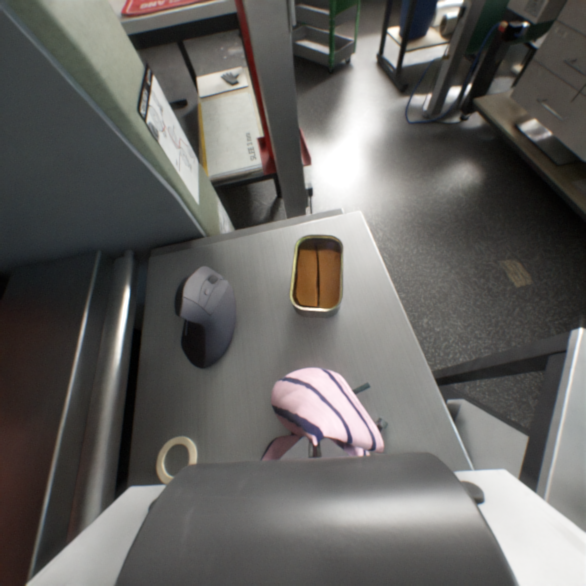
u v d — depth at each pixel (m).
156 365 0.272
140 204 0.298
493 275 1.242
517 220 1.376
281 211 1.566
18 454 0.239
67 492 0.238
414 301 1.218
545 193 1.442
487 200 1.457
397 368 0.248
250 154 1.522
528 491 0.060
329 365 0.256
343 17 1.971
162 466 0.227
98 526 0.058
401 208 1.489
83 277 0.329
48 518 0.219
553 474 0.289
